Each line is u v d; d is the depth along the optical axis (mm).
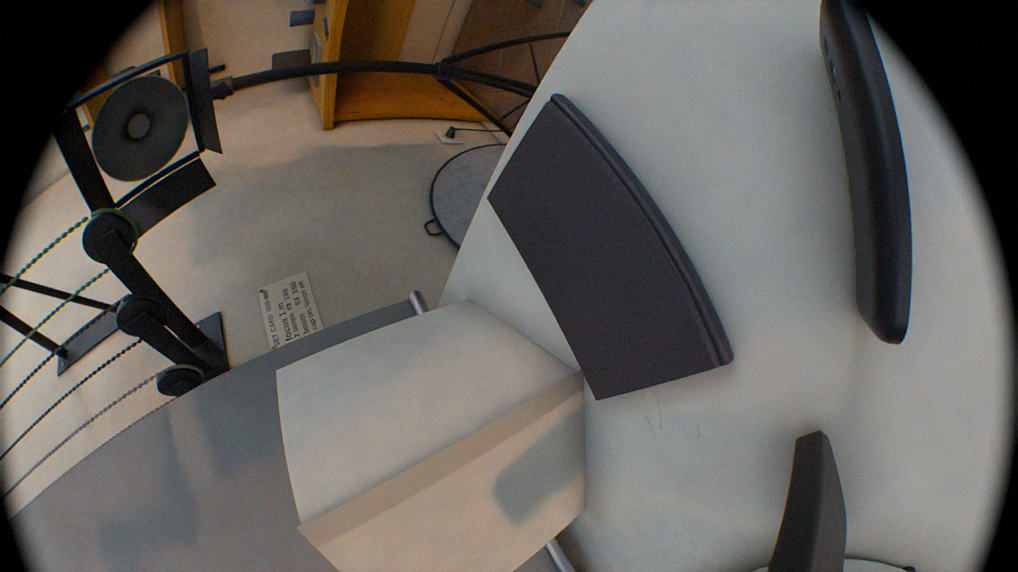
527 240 205
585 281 180
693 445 173
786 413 111
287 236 448
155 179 146
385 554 161
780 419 115
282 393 205
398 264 537
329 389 213
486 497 206
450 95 850
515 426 204
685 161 105
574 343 212
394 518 160
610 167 129
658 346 155
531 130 151
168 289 300
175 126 129
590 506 309
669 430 187
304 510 134
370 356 249
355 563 148
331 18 248
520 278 255
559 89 132
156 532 136
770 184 77
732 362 133
